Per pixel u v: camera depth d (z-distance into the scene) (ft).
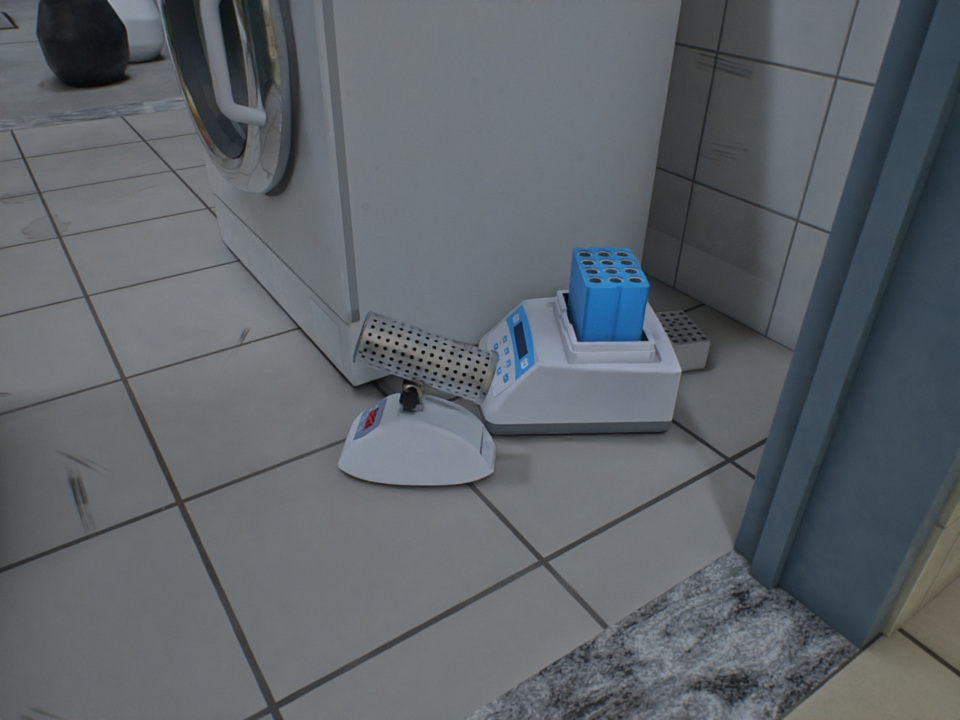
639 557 2.541
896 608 2.215
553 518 2.693
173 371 3.471
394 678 2.138
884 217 1.729
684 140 3.877
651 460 2.976
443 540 2.594
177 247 4.659
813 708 2.077
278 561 2.503
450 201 3.108
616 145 3.506
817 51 3.133
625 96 3.390
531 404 2.984
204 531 2.614
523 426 3.025
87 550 2.532
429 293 3.282
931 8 1.556
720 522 2.688
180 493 2.775
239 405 3.251
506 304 3.593
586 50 3.138
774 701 2.094
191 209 5.209
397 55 2.664
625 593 2.409
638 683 2.135
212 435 3.071
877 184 1.765
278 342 3.705
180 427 3.113
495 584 2.433
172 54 3.627
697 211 3.948
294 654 2.200
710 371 3.537
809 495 2.216
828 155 3.231
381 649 2.219
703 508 2.748
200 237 4.797
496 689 2.113
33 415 3.169
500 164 3.165
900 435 1.911
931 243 1.701
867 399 1.960
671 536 2.626
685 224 4.047
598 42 3.154
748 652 2.228
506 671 2.162
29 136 6.654
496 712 2.054
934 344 1.765
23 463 2.906
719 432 3.137
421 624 2.296
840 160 3.192
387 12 2.568
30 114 7.299
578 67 3.156
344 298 3.040
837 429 2.068
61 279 4.260
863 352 1.929
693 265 4.088
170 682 2.117
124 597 2.367
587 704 2.078
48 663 2.163
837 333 1.926
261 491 2.791
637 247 3.957
